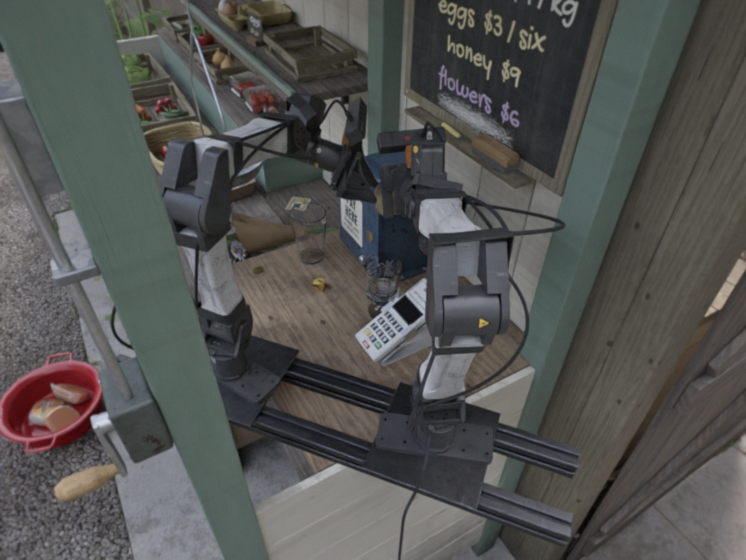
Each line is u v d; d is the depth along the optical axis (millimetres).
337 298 1278
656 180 846
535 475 1450
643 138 790
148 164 444
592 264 943
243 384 1016
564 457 921
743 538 1784
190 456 695
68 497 656
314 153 931
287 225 1618
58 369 2168
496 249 629
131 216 463
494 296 633
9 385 2244
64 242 2982
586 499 1337
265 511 899
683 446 1494
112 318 839
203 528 1801
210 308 927
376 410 1028
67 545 1759
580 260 912
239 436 1875
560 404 1251
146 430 619
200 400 642
